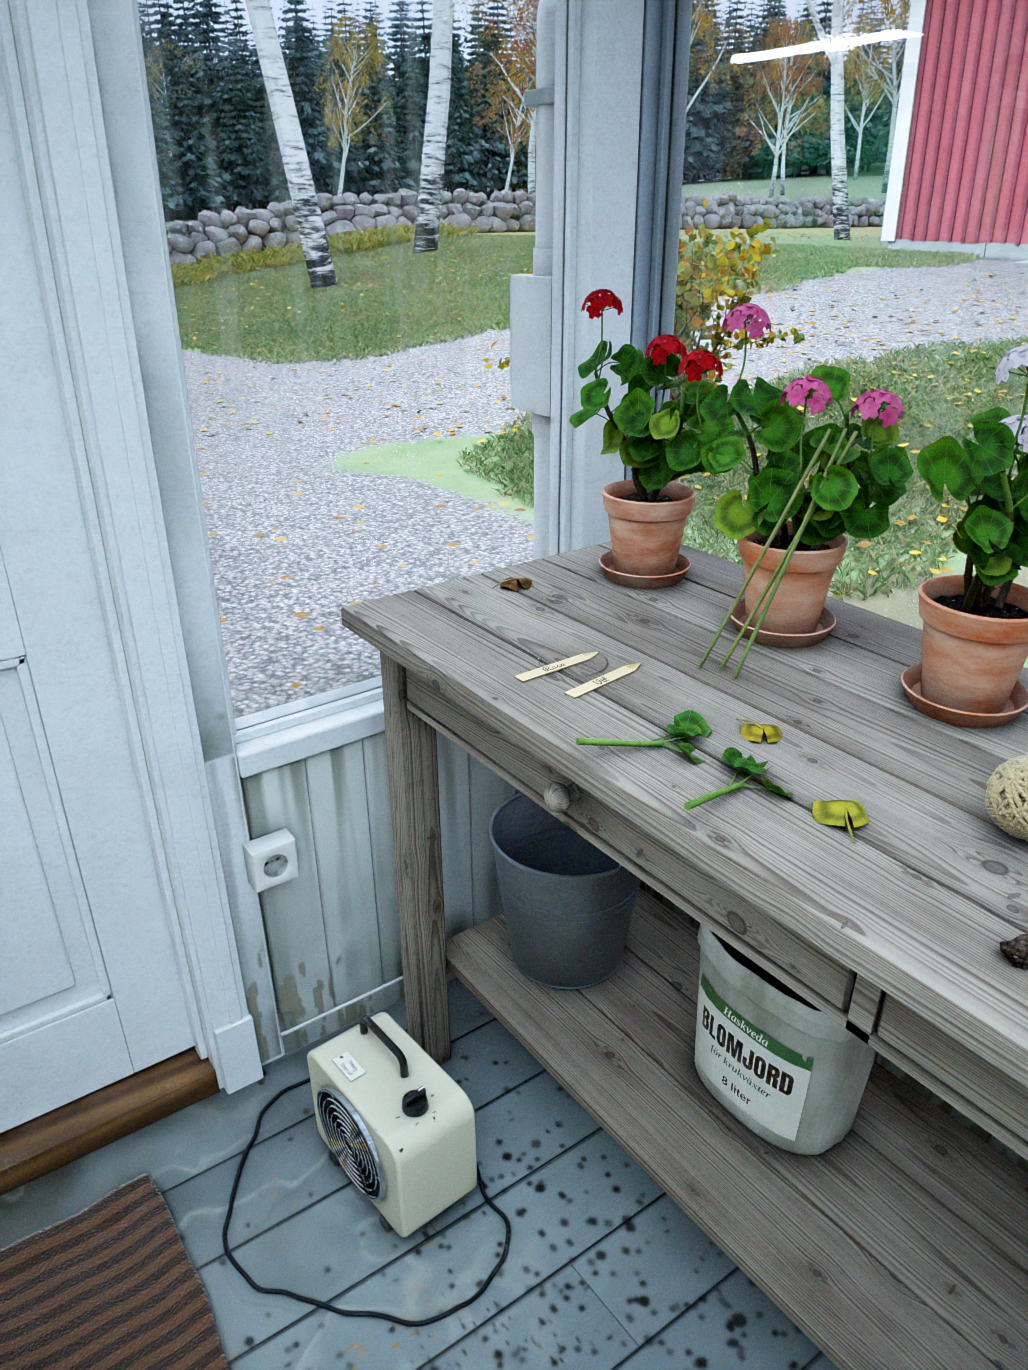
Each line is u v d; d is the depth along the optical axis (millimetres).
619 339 1508
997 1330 1008
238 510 4625
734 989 1182
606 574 1373
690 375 1183
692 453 1228
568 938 1419
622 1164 1453
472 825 1717
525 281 1577
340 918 1611
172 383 1138
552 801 1001
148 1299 1257
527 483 4969
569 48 1317
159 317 1101
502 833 1518
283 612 3452
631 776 903
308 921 1572
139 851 1400
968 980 660
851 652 1150
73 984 1420
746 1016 1175
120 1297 1258
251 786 1414
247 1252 1326
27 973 1368
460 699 1085
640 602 1297
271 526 4386
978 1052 632
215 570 3859
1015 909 726
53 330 1063
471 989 1499
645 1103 1291
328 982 1648
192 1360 1184
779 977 838
